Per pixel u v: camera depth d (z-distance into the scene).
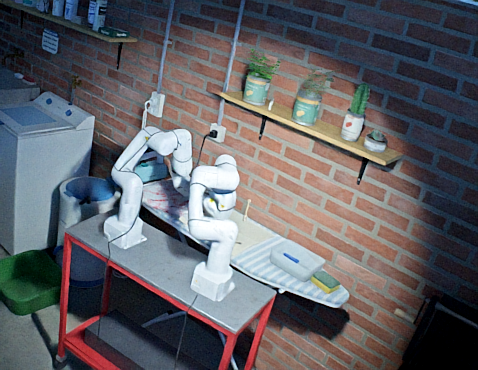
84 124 3.033
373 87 1.919
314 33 2.056
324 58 2.042
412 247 1.896
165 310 2.883
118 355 2.093
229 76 2.363
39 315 2.622
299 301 2.307
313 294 1.839
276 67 2.090
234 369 2.242
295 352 2.364
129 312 2.805
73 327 2.594
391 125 1.890
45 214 3.062
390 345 2.014
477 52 1.627
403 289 1.944
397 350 1.994
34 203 2.965
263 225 2.390
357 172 2.020
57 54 3.368
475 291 1.740
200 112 2.556
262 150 2.328
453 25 1.667
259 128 2.322
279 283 1.879
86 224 2.078
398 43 1.820
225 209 1.964
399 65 1.831
